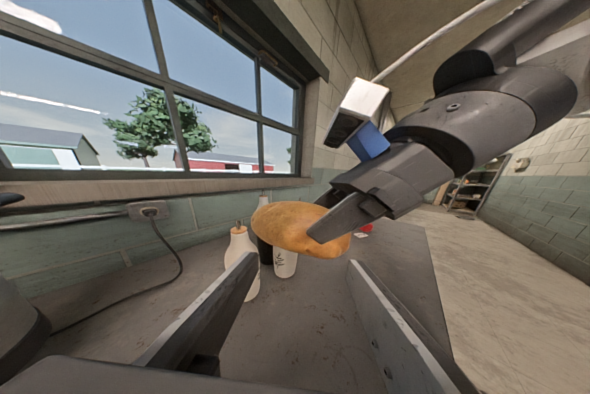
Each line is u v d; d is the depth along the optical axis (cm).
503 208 231.3
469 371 59.8
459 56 9.3
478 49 8.5
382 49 127.7
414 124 10.3
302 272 41.9
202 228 58.2
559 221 145.3
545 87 7.9
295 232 12.0
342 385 19.7
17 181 32.7
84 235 36.2
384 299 5.0
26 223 29.1
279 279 38.9
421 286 37.8
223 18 53.8
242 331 26.1
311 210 13.2
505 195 237.4
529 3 8.1
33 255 31.6
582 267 117.0
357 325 27.6
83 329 25.7
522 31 8.1
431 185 9.7
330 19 80.7
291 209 13.4
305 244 11.8
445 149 10.1
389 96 195.3
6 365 15.1
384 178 8.7
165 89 47.4
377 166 10.1
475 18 100.8
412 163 9.4
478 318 82.4
